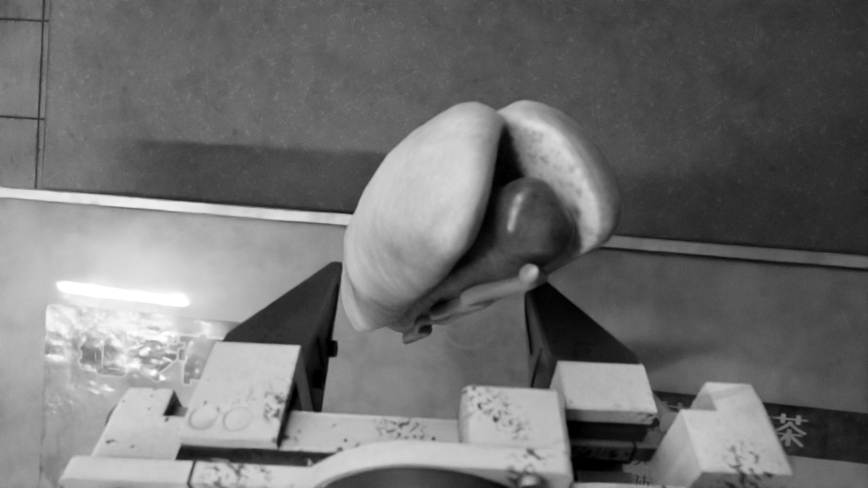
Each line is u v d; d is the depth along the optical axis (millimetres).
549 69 614
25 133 1159
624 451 145
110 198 351
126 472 124
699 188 604
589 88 610
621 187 612
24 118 1157
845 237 592
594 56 608
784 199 596
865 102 584
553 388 150
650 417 138
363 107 635
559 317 179
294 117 644
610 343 166
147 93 659
